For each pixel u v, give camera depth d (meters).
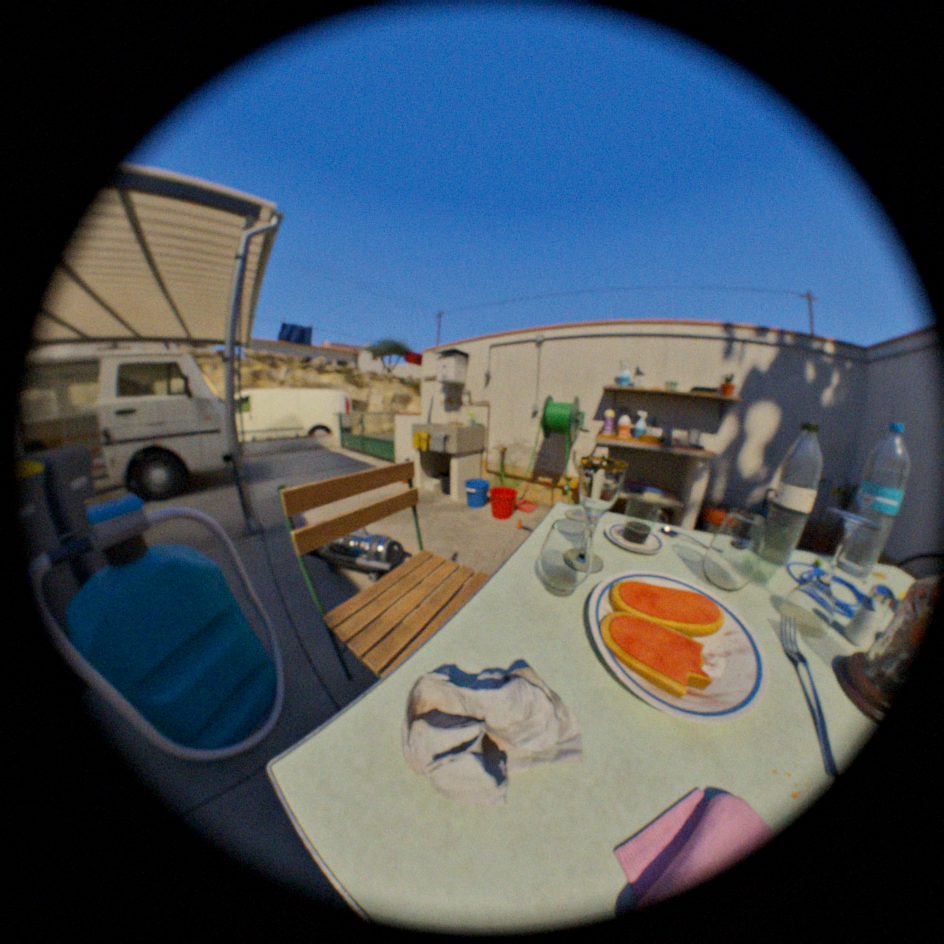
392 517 1.921
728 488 1.346
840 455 0.707
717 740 0.063
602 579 0.280
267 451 4.153
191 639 0.234
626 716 0.106
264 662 0.426
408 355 2.428
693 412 1.449
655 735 0.085
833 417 0.721
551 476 2.284
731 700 0.080
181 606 0.233
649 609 0.189
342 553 1.078
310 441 5.058
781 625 0.123
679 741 0.074
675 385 1.403
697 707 0.087
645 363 1.604
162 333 1.728
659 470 1.681
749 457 1.218
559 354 2.022
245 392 4.009
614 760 0.076
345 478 0.519
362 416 4.502
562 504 0.567
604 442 1.536
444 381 2.582
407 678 0.143
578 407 1.878
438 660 0.164
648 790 0.050
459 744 0.082
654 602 0.198
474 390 2.665
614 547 0.361
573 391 2.015
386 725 0.102
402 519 1.902
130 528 0.150
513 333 2.243
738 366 1.165
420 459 2.687
